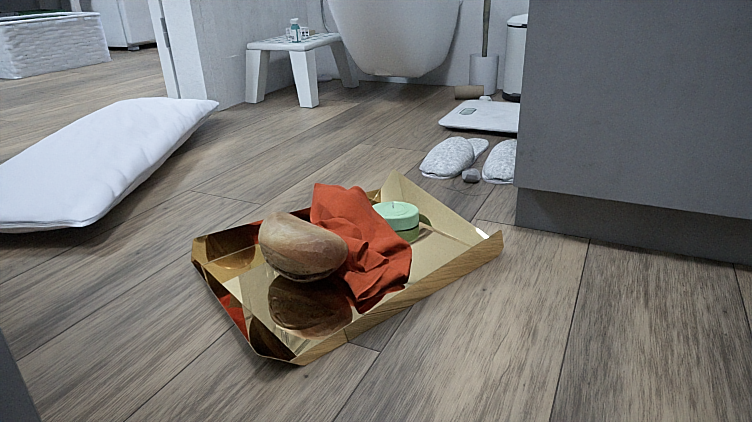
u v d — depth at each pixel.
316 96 1.698
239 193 1.054
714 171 0.670
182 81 1.673
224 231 0.807
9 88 2.174
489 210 0.942
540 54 0.707
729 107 0.635
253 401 0.542
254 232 0.843
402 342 0.619
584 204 0.815
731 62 0.615
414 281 0.736
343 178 1.110
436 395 0.541
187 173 1.171
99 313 0.694
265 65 1.742
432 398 0.538
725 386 0.539
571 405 0.523
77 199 0.870
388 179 1.004
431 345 0.613
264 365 0.591
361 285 0.701
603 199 0.798
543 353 0.594
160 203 1.022
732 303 0.666
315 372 0.578
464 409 0.523
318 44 1.693
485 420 0.509
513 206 0.954
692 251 0.771
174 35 1.609
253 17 1.784
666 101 0.662
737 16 0.595
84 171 0.934
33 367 0.601
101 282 0.764
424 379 0.563
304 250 0.682
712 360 0.574
